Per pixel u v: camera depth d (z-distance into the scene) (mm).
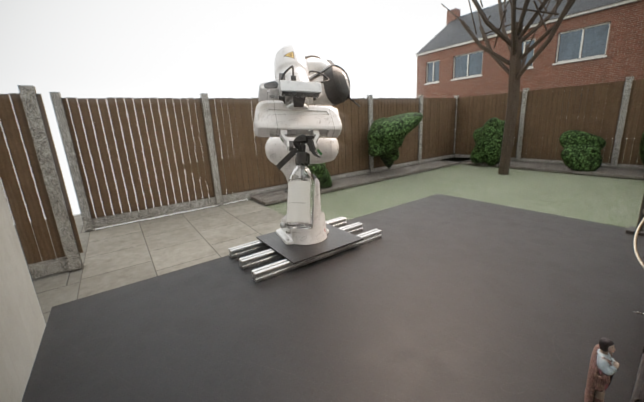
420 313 713
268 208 4897
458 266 925
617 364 446
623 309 689
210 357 612
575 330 632
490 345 604
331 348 618
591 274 841
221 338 665
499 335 629
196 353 625
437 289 808
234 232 3871
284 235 1133
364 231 1256
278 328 688
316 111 704
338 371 561
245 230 3923
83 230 4287
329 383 536
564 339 609
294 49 758
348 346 621
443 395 501
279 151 1001
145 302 821
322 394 515
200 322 724
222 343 650
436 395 502
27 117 2636
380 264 964
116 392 541
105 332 706
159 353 630
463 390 508
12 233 1448
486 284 819
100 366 604
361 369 562
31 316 1456
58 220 2874
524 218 1307
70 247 2961
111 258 3272
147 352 635
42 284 2782
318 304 770
